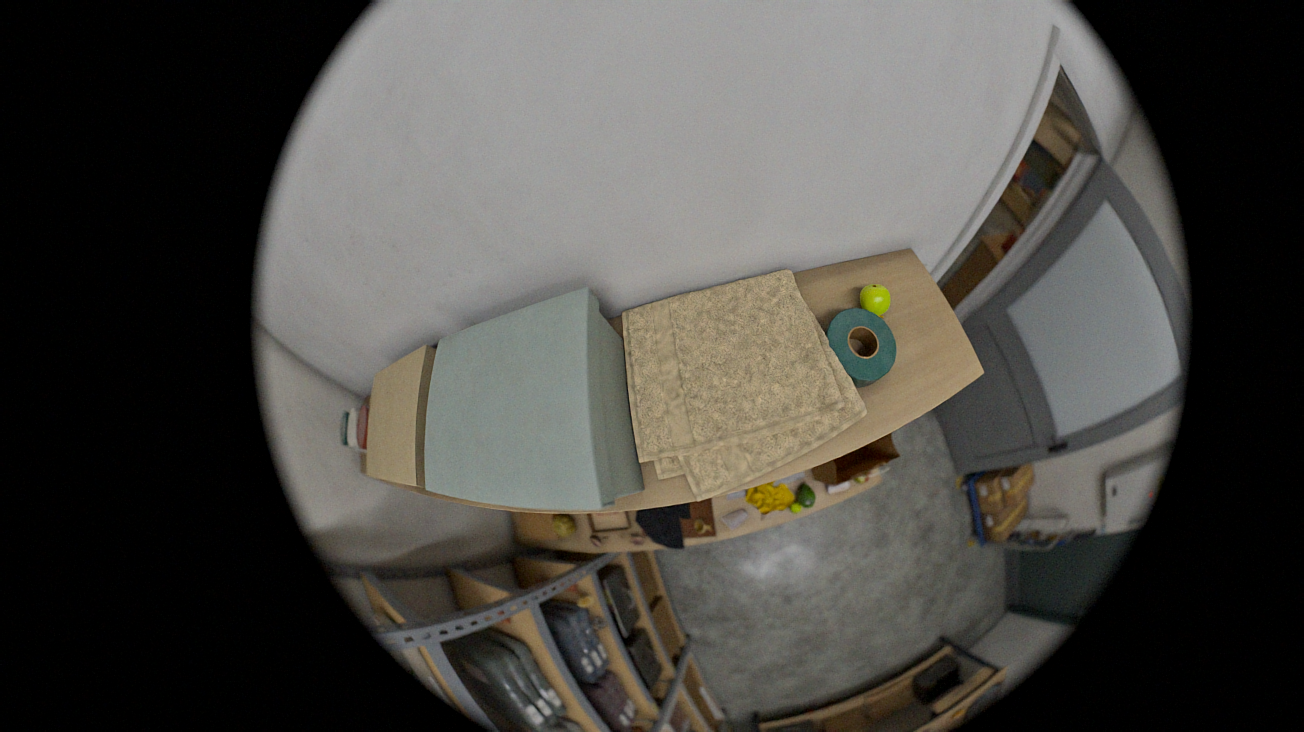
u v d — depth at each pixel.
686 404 0.271
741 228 0.273
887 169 0.233
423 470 0.146
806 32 0.110
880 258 0.370
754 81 0.144
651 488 0.240
